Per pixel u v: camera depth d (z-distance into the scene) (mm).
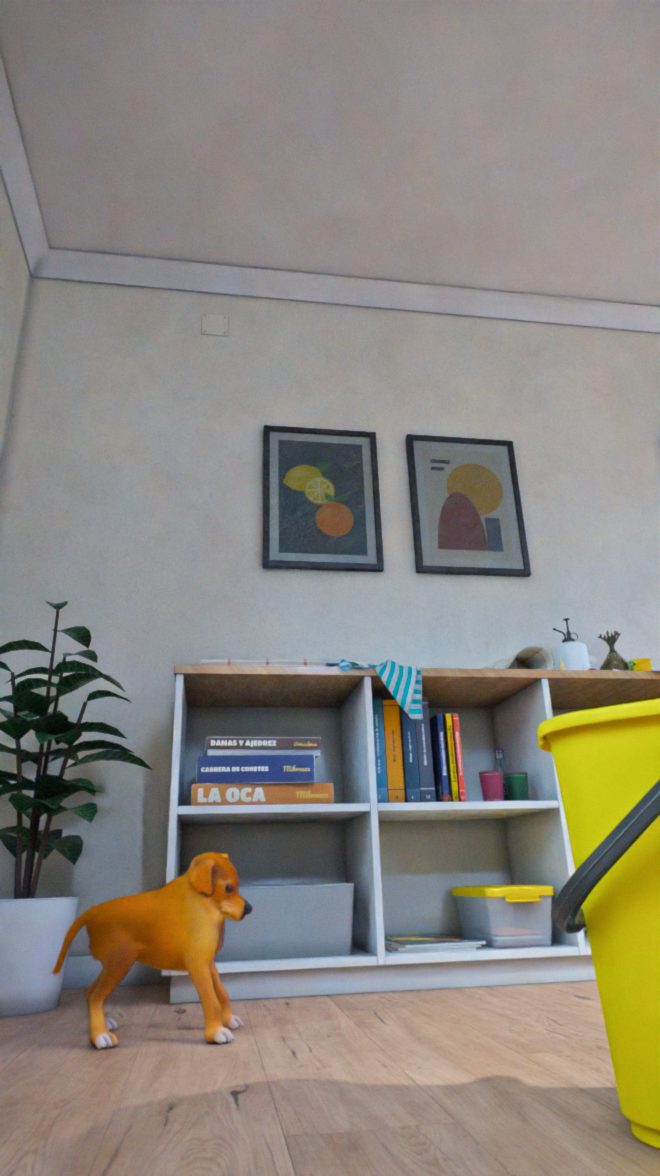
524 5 2040
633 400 3022
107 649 2309
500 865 2225
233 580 2460
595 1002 1507
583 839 826
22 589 2339
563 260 2898
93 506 2482
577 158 2483
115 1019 1480
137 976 1981
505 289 3034
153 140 2380
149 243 2764
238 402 2725
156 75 2189
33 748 2167
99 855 2087
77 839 1861
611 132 2399
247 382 2764
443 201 2628
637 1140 740
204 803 1815
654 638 2622
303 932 1760
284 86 2230
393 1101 891
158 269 2850
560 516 2755
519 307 3080
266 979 1695
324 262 2873
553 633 2568
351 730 2129
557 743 881
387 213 2669
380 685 2073
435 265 2903
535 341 3060
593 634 2591
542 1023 1317
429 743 2044
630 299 3107
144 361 2729
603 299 3103
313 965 1696
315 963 1698
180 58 2145
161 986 1925
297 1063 1087
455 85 2242
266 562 2476
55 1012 1582
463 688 2135
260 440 2679
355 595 2507
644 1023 736
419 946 1785
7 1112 894
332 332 2915
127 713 2245
